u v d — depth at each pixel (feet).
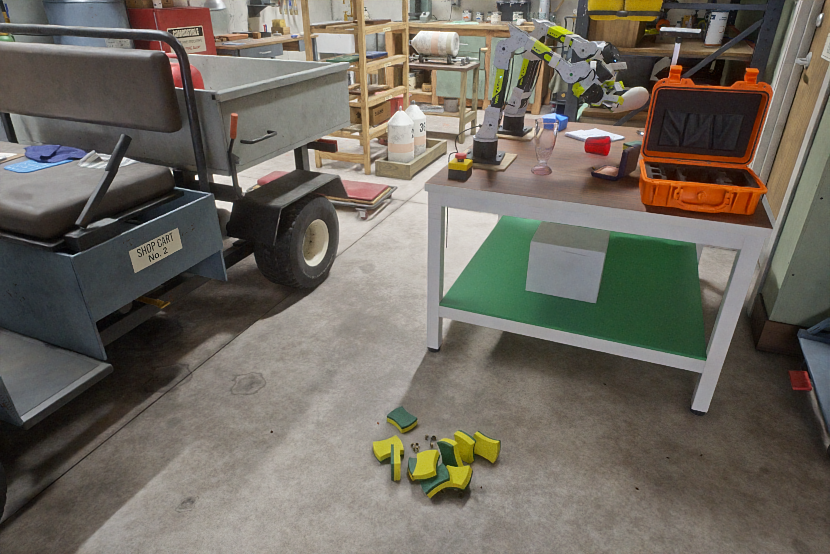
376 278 9.091
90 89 6.177
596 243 6.782
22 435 5.929
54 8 11.948
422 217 11.450
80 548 4.752
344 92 8.565
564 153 7.264
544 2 19.967
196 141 6.214
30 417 4.773
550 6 20.425
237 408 6.315
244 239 7.586
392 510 5.103
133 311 6.491
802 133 8.396
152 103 5.916
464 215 11.556
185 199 6.566
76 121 6.546
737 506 5.155
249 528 4.931
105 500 5.191
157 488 5.316
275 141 7.213
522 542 4.816
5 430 5.994
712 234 5.307
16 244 5.163
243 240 8.159
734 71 15.748
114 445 5.806
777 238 7.448
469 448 5.486
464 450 5.557
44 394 5.029
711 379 5.979
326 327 7.799
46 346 5.696
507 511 5.098
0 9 11.249
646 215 5.427
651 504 5.171
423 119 14.028
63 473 5.477
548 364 7.060
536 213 5.878
